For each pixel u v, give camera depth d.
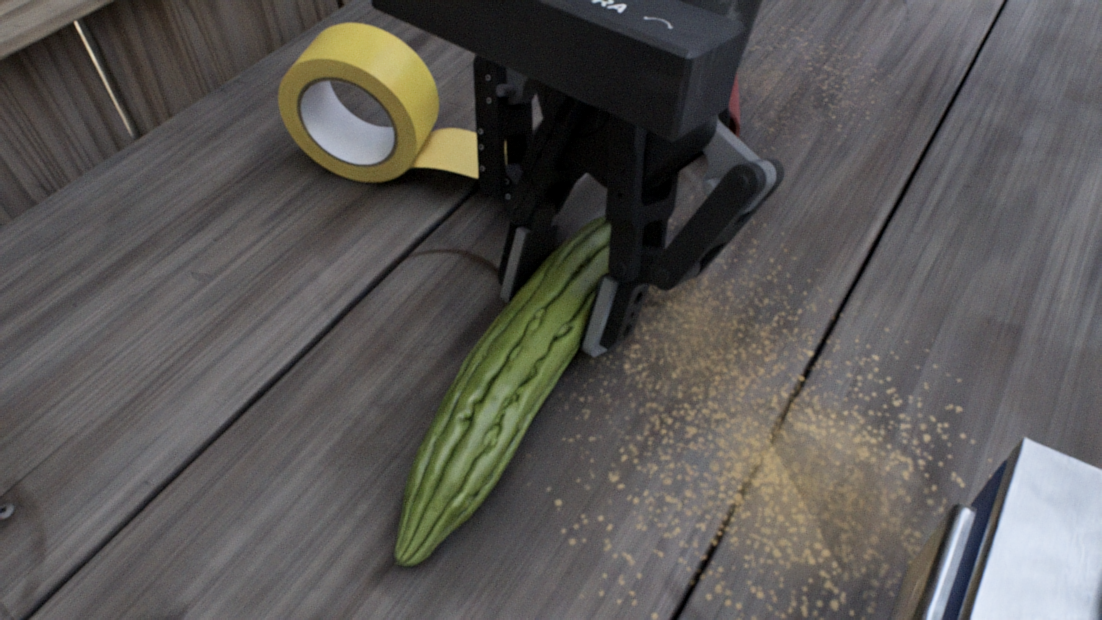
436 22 0.258
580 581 0.296
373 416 0.346
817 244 0.407
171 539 0.312
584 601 0.291
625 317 0.332
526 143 0.356
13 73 0.458
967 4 0.557
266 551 0.307
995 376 0.350
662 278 0.307
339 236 0.422
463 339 0.373
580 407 0.346
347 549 0.307
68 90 0.488
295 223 0.429
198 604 0.294
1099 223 0.411
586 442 0.335
